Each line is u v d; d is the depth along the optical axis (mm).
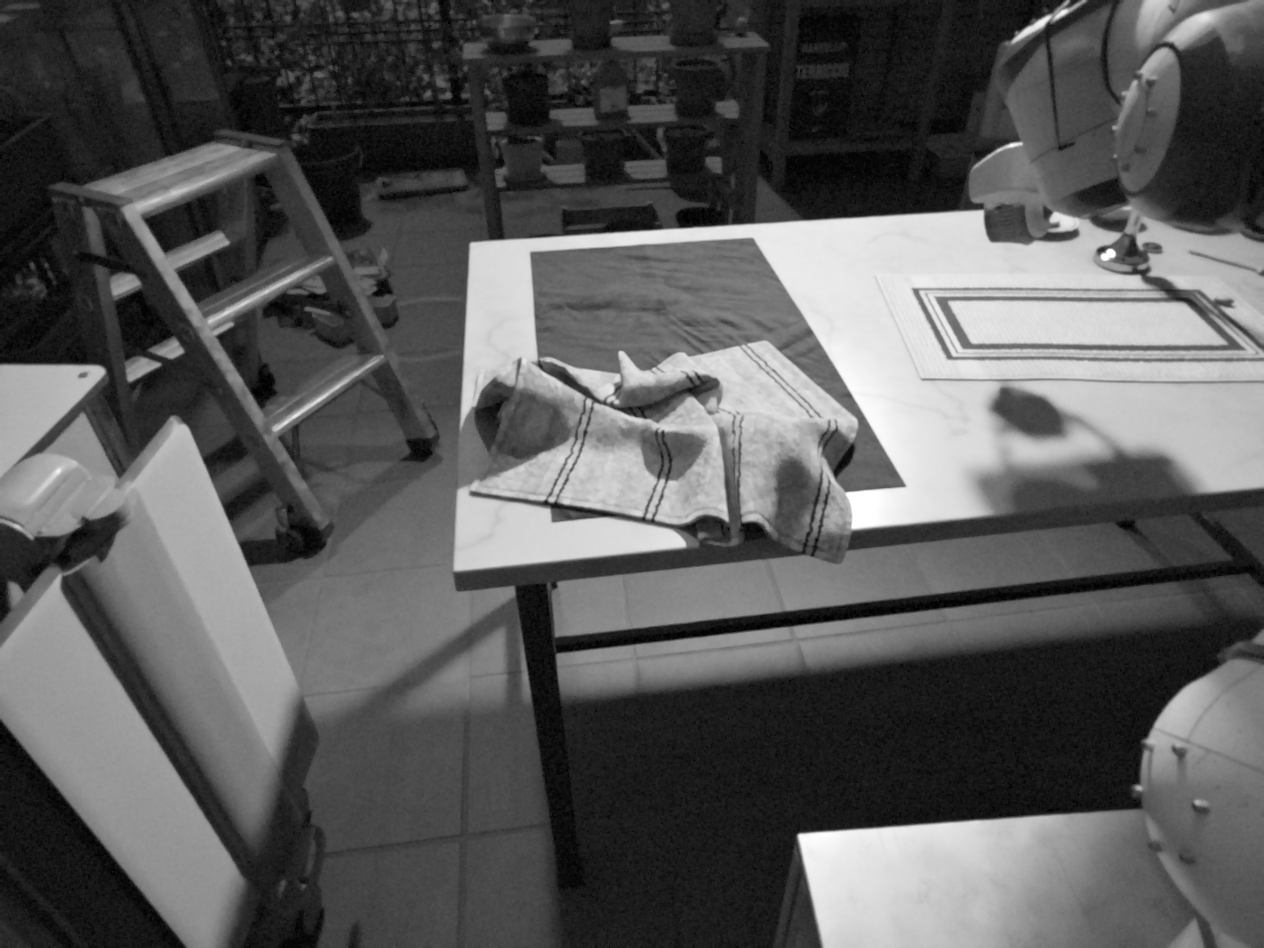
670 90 4288
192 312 1663
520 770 1486
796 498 842
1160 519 1992
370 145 3943
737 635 1726
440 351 2648
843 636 1722
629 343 1141
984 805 1424
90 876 881
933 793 1443
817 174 3904
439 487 2114
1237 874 287
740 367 1082
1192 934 429
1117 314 1192
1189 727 314
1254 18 382
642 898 1308
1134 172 428
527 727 1557
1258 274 1295
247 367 2363
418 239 3350
